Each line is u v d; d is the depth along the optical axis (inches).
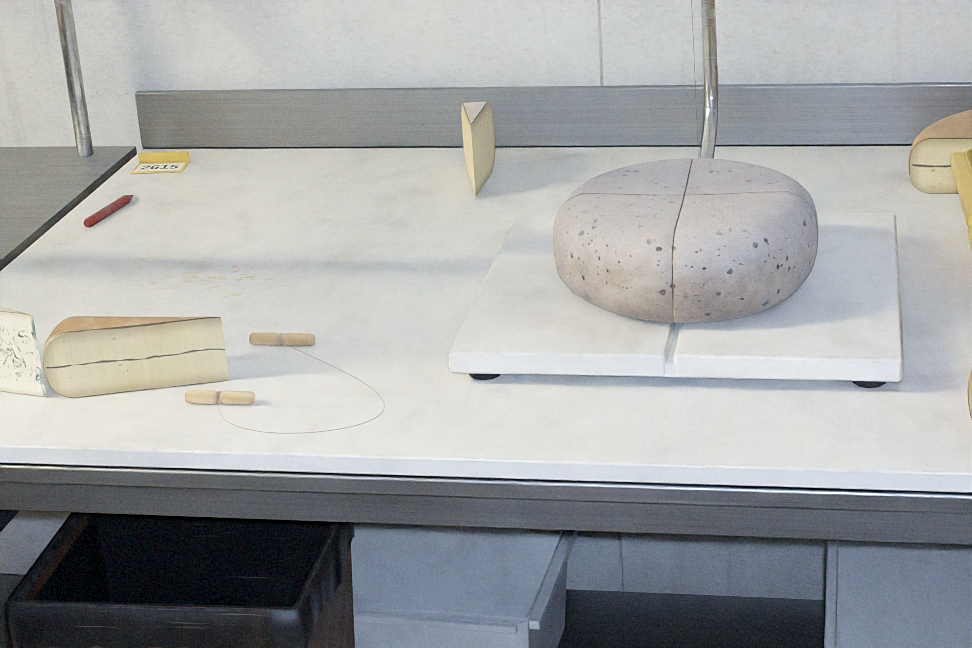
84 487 68.31
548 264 75.97
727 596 103.26
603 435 64.14
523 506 65.21
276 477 64.77
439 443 64.35
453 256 81.63
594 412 65.90
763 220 68.41
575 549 106.41
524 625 89.67
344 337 73.78
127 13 98.70
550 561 94.75
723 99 93.25
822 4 91.75
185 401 68.97
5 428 67.73
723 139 94.06
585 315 70.63
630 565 106.15
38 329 76.61
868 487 60.77
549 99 94.93
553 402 66.90
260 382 70.17
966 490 60.17
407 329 74.15
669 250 67.38
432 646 91.22
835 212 83.89
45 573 79.78
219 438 65.82
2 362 70.20
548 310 71.33
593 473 62.45
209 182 93.85
